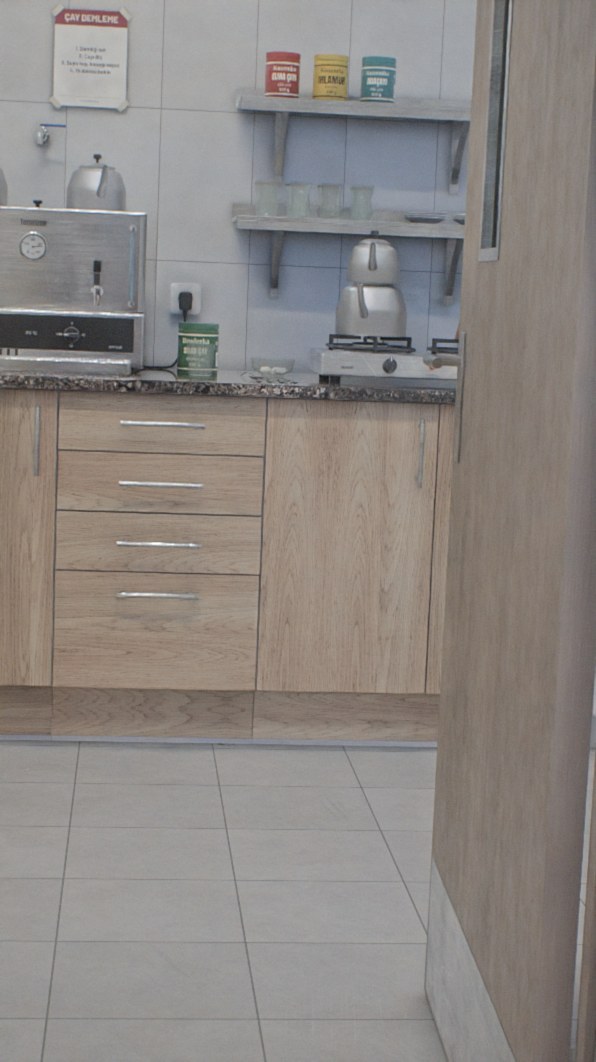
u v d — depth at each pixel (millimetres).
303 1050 2698
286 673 4411
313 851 3654
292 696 4487
